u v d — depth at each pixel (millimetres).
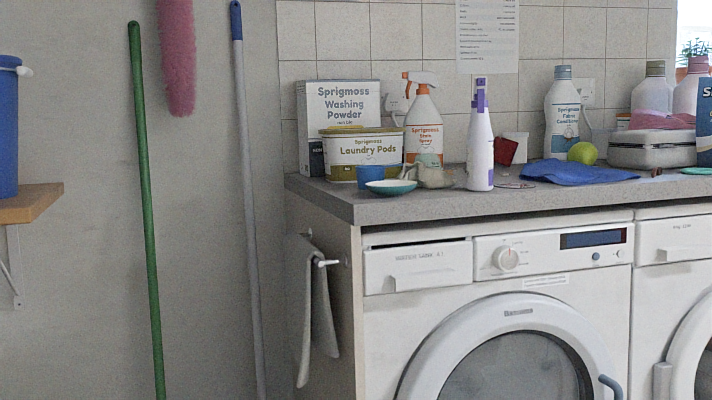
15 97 1237
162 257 1606
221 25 1579
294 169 1673
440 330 1189
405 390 1173
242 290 1679
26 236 1506
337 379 1276
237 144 1627
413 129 1534
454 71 1776
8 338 1522
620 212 1298
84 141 1517
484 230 1207
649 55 1966
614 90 1943
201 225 1625
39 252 1518
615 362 1347
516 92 1843
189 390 1670
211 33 1574
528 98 1857
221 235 1644
